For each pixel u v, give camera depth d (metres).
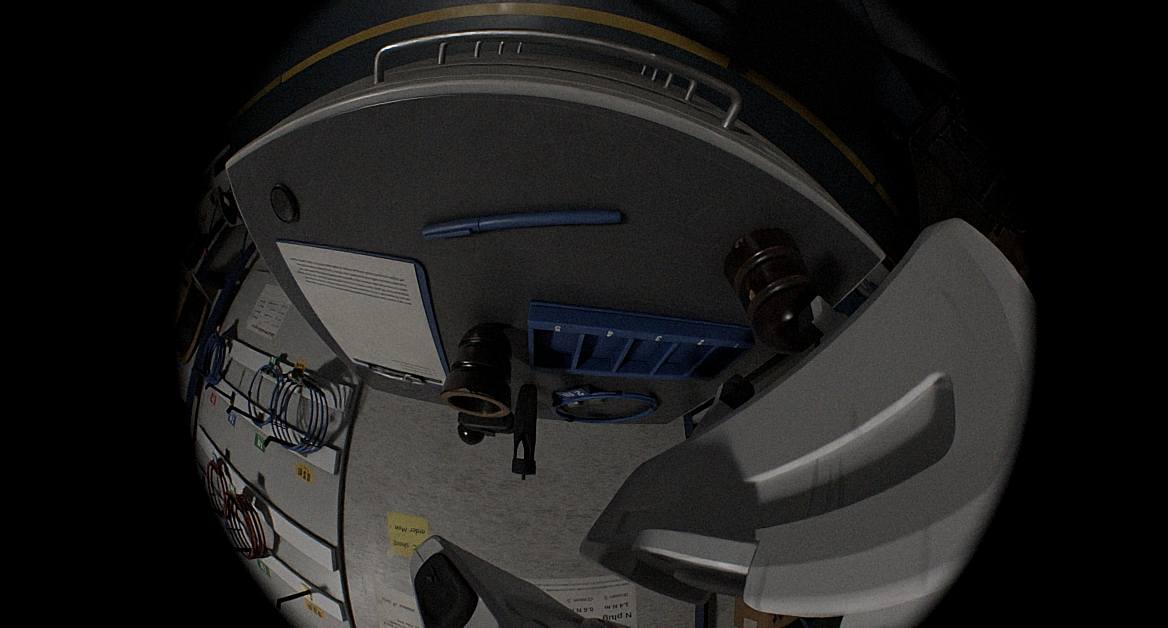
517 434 0.353
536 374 0.377
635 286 0.232
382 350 0.313
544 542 0.454
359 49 0.312
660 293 0.240
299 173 0.090
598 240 0.190
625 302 0.249
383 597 0.231
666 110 0.120
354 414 0.456
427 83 0.086
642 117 0.119
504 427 0.393
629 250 0.199
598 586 0.413
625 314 0.257
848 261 0.194
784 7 0.307
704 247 0.195
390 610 0.216
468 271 0.208
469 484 0.480
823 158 0.843
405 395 0.490
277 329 0.420
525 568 0.408
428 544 0.058
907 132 0.375
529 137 0.124
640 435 0.653
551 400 0.470
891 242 1.156
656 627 0.363
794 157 0.881
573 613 0.068
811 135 0.766
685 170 0.144
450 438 0.522
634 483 0.141
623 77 0.275
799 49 0.450
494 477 0.507
